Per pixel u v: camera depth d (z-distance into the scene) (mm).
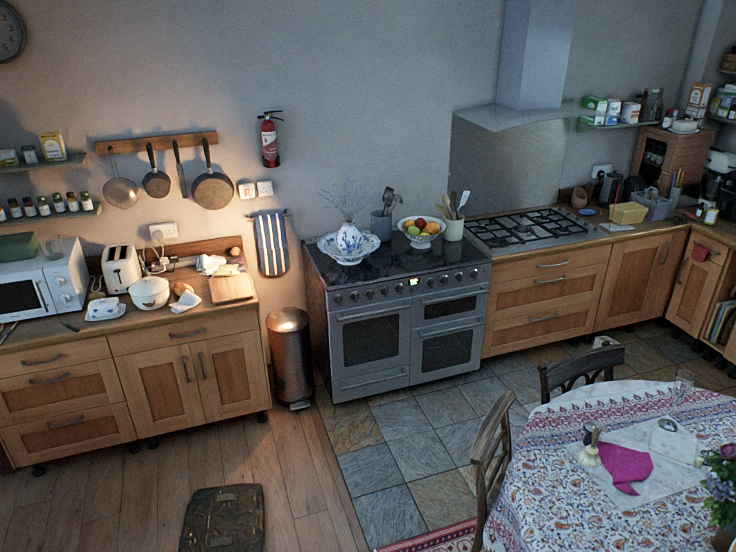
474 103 3344
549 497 1892
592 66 3494
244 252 3306
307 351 3245
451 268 3029
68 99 2632
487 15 3114
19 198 2764
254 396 3075
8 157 2570
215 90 2828
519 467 1997
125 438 2922
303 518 2679
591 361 2467
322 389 3521
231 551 2497
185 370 2801
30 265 2578
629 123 3566
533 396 3437
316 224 3377
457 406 3367
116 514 2714
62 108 2641
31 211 2700
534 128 3564
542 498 1885
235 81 2840
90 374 2680
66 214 2746
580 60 3446
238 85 2853
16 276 2521
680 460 2022
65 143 2716
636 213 3523
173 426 2989
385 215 3347
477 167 3561
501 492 2057
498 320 3432
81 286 2762
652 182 3818
